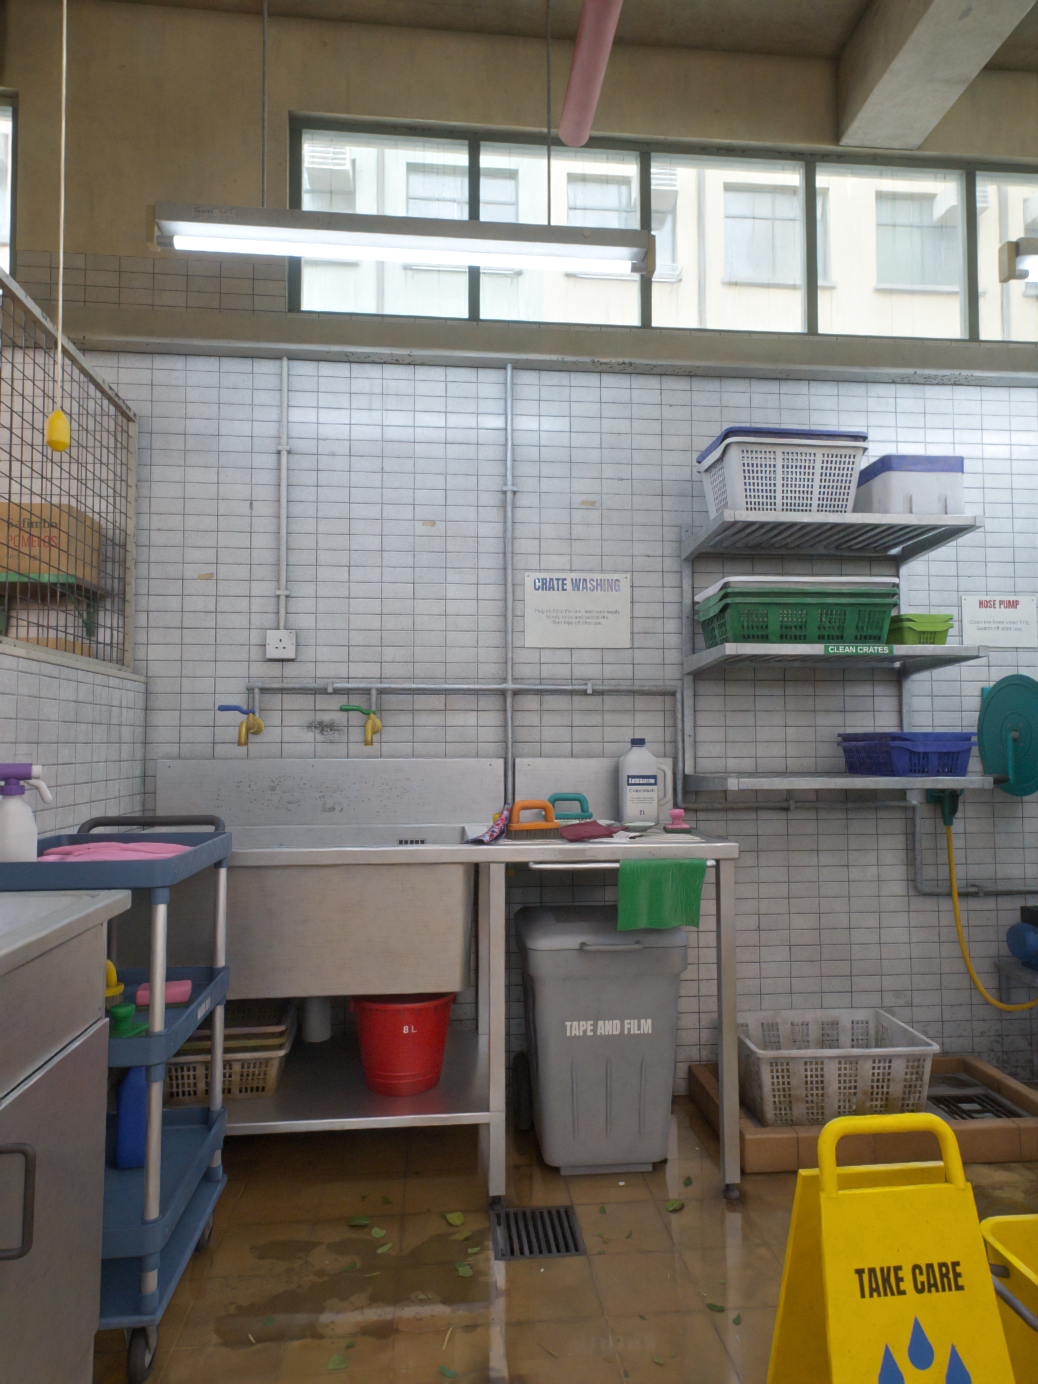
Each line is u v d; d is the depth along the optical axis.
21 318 2.561
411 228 2.171
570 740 2.726
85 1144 1.277
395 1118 2.025
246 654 2.644
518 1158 2.290
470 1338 1.606
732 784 2.341
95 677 2.224
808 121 2.918
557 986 2.166
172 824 2.002
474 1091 2.168
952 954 2.809
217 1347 1.588
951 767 2.440
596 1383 1.495
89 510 2.622
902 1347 1.088
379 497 2.710
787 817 2.781
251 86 2.741
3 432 2.611
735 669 2.791
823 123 2.923
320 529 2.686
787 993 2.750
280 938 2.065
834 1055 2.326
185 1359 1.559
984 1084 2.661
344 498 2.699
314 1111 2.056
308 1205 2.064
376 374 2.730
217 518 2.658
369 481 2.709
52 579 2.350
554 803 2.550
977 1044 2.801
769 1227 1.969
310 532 2.683
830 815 2.795
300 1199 2.092
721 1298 1.720
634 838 2.200
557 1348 1.580
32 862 1.475
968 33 2.471
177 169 2.704
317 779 2.623
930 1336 1.096
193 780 2.588
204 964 2.047
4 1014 1.059
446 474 2.734
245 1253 1.875
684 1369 1.528
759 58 2.913
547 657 2.734
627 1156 2.198
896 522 2.427
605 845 2.096
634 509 2.787
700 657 2.581
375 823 2.633
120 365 2.655
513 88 2.824
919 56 2.549
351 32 2.782
